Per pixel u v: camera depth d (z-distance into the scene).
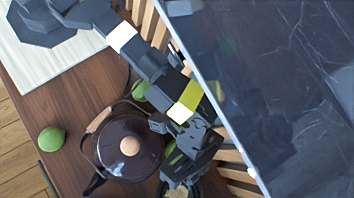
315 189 0.271
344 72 0.177
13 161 1.232
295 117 0.246
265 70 0.252
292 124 0.255
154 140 0.666
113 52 0.839
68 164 0.758
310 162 0.258
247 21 0.241
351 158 0.207
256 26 0.233
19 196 1.211
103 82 0.817
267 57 0.240
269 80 0.254
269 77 0.252
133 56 0.448
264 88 0.267
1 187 1.203
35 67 0.773
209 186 0.820
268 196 0.382
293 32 0.199
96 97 0.805
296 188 0.304
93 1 0.447
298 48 0.203
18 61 0.767
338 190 0.239
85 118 0.789
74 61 0.797
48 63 0.782
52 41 0.786
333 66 0.182
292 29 0.199
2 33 0.772
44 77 0.773
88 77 0.811
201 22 0.315
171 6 0.366
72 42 0.806
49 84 0.787
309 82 0.209
